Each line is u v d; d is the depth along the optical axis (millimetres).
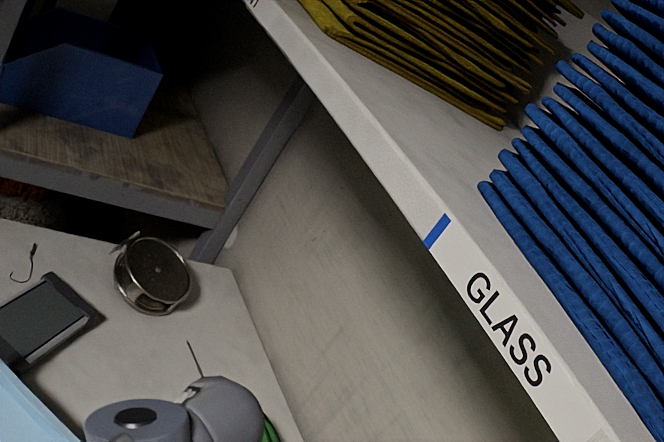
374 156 331
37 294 685
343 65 400
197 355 805
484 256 266
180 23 1426
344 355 769
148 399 112
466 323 638
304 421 800
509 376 583
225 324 887
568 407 217
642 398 226
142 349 757
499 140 505
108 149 932
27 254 762
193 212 978
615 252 257
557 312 263
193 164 1045
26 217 1252
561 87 304
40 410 524
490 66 492
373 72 434
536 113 312
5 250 742
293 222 906
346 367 762
